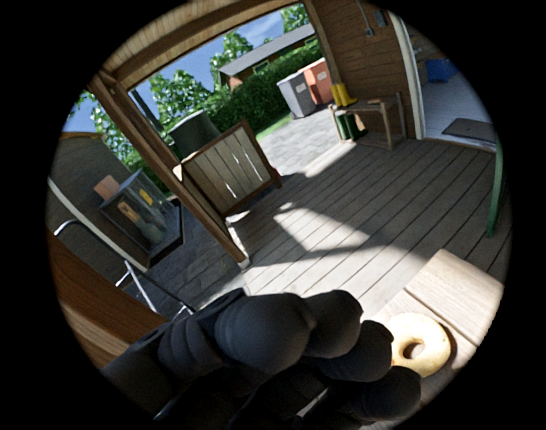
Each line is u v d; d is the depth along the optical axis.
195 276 2.252
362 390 0.051
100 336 0.221
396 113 2.205
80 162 2.822
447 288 0.349
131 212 2.838
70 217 2.172
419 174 1.786
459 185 1.484
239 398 0.051
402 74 1.828
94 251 2.452
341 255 1.569
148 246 3.372
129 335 0.251
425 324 0.298
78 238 2.302
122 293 0.293
